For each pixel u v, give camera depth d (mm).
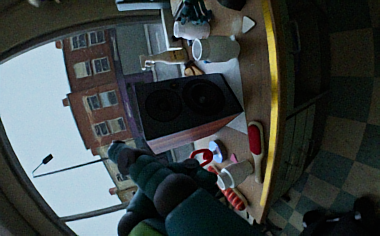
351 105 500
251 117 364
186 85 375
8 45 305
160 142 340
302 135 422
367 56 340
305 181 899
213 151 595
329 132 671
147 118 301
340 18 401
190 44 516
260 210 398
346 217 407
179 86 367
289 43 275
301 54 493
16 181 432
